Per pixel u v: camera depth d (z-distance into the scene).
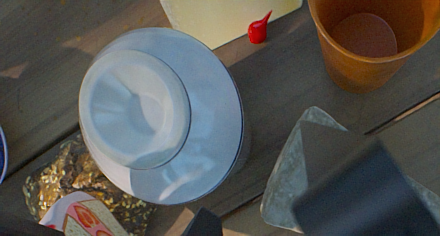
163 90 0.174
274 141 0.277
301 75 0.266
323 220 0.052
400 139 0.270
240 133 0.200
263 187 0.286
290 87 0.268
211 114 0.184
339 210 0.051
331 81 0.265
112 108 0.182
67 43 0.274
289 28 0.260
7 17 0.273
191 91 0.176
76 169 0.262
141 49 0.174
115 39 0.187
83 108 0.175
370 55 0.258
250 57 0.266
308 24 0.259
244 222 0.293
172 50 0.178
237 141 0.200
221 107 0.187
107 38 0.271
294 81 0.267
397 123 0.268
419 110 0.265
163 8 0.245
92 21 0.269
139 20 0.266
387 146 0.272
